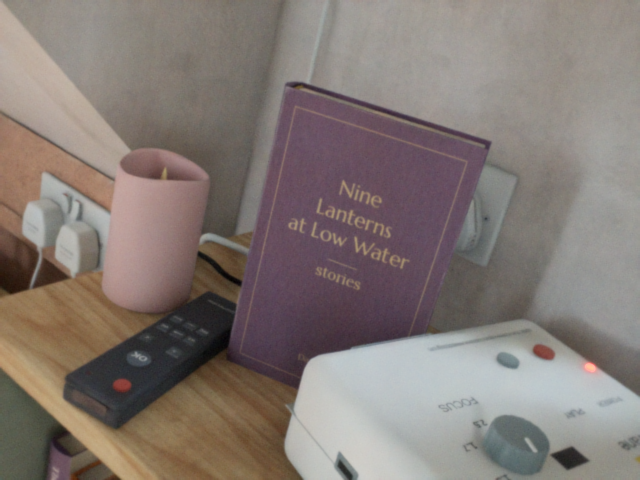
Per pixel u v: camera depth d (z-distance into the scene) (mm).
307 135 469
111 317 564
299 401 425
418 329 487
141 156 586
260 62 740
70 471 617
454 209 452
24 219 908
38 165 939
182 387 504
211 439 462
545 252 606
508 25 589
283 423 495
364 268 486
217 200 780
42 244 895
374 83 677
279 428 489
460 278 660
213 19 662
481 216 623
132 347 500
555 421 416
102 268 878
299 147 473
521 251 619
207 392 506
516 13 584
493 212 617
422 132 444
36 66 601
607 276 578
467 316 663
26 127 952
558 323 611
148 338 512
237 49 705
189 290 606
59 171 913
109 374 466
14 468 623
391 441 366
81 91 580
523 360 475
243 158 785
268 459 458
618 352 584
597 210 573
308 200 483
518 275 625
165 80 647
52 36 539
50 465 628
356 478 381
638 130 544
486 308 649
